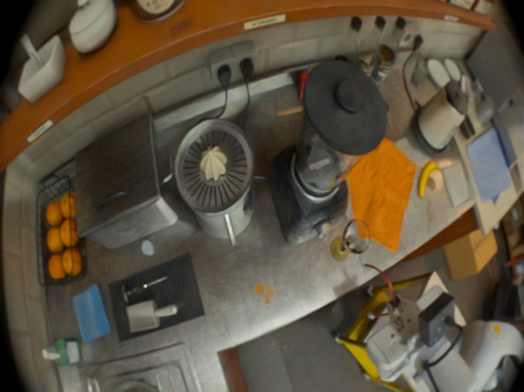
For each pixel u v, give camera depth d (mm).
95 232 565
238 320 692
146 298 679
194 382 633
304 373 1466
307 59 849
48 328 564
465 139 943
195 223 752
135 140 607
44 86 300
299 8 372
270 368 1466
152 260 716
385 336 429
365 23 762
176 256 725
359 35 811
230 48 668
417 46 814
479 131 971
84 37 286
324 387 1445
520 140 875
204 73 738
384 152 847
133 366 627
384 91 925
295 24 697
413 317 431
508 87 785
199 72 724
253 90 853
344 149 383
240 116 850
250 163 580
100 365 611
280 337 1520
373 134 392
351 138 387
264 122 849
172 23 352
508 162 910
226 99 770
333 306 1583
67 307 647
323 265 743
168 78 688
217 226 683
